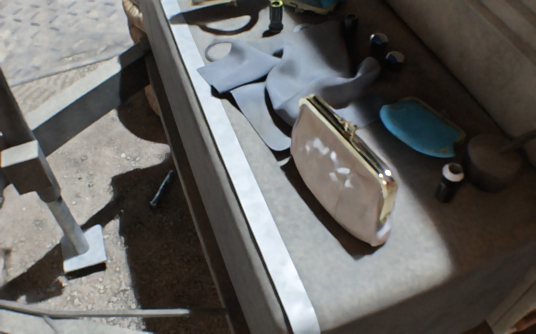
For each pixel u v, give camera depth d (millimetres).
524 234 466
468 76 602
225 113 560
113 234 1389
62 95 1036
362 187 414
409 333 541
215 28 670
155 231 1397
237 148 526
